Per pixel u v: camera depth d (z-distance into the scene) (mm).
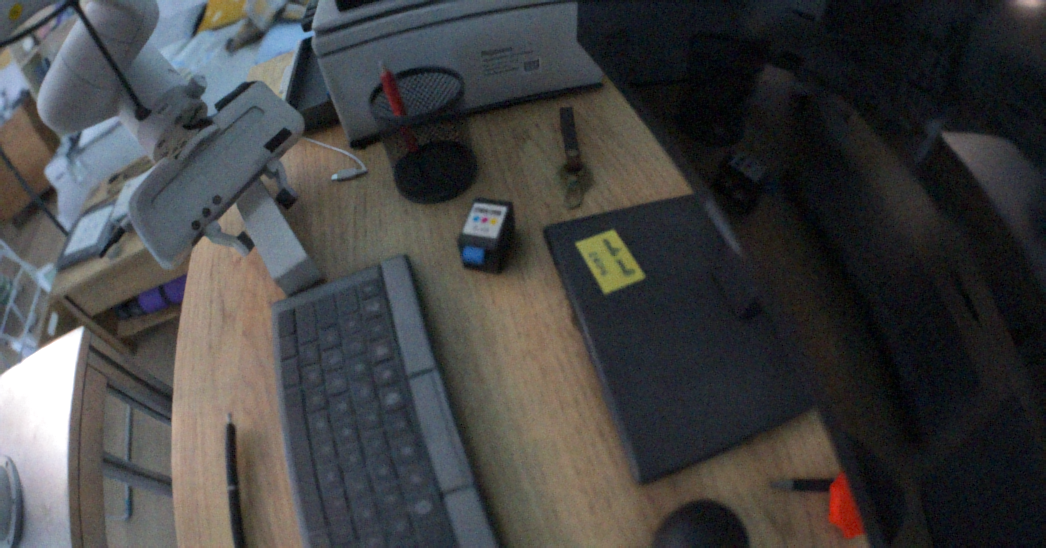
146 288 949
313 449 251
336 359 285
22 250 1557
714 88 191
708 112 203
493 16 366
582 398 280
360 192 400
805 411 251
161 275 942
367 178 410
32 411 238
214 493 241
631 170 398
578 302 305
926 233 94
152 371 1082
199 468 250
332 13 328
